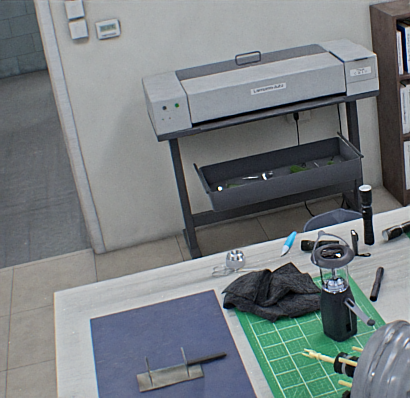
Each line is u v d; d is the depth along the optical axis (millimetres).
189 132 3288
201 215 3646
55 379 2963
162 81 3432
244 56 3781
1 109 6424
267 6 3724
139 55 3606
